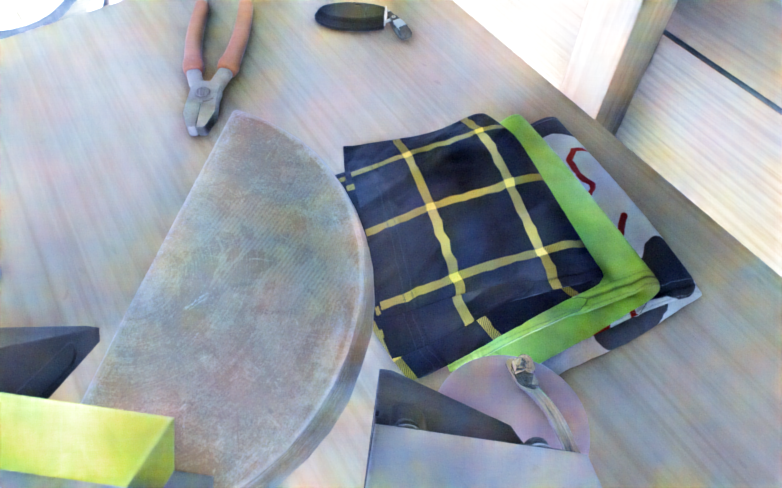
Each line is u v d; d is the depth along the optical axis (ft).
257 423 0.481
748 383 1.041
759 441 0.983
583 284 1.069
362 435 0.991
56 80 1.515
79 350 0.527
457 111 1.444
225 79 1.463
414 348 1.047
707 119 1.330
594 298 1.062
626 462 0.964
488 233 1.128
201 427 0.481
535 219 1.139
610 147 1.372
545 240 1.111
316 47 1.589
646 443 0.982
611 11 1.255
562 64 1.663
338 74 1.525
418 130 1.407
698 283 1.159
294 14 1.676
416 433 0.342
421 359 1.036
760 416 1.007
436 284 1.094
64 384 1.044
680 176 1.478
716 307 1.129
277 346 0.505
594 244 1.129
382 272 1.138
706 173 1.403
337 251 0.541
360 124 1.419
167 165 1.345
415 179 1.236
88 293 1.151
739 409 1.014
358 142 1.384
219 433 0.479
